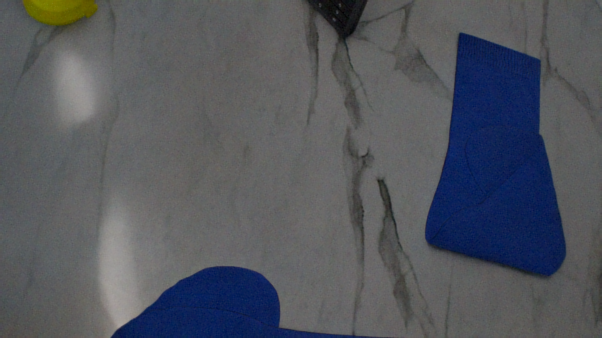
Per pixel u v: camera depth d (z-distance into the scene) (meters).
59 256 0.449
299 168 0.507
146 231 0.467
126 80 0.511
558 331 0.491
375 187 0.512
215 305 0.453
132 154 0.488
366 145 0.525
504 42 0.591
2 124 0.479
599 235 0.531
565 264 0.515
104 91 0.504
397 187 0.515
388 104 0.543
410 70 0.560
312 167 0.509
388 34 0.571
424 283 0.488
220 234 0.476
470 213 0.504
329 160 0.514
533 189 0.521
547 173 0.527
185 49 0.530
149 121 0.501
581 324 0.497
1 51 0.502
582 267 0.516
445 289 0.489
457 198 0.518
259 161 0.503
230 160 0.500
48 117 0.487
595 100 0.586
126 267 0.455
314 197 0.500
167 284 0.456
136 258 0.459
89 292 0.444
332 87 0.540
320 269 0.479
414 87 0.554
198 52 0.531
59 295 0.439
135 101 0.505
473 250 0.495
